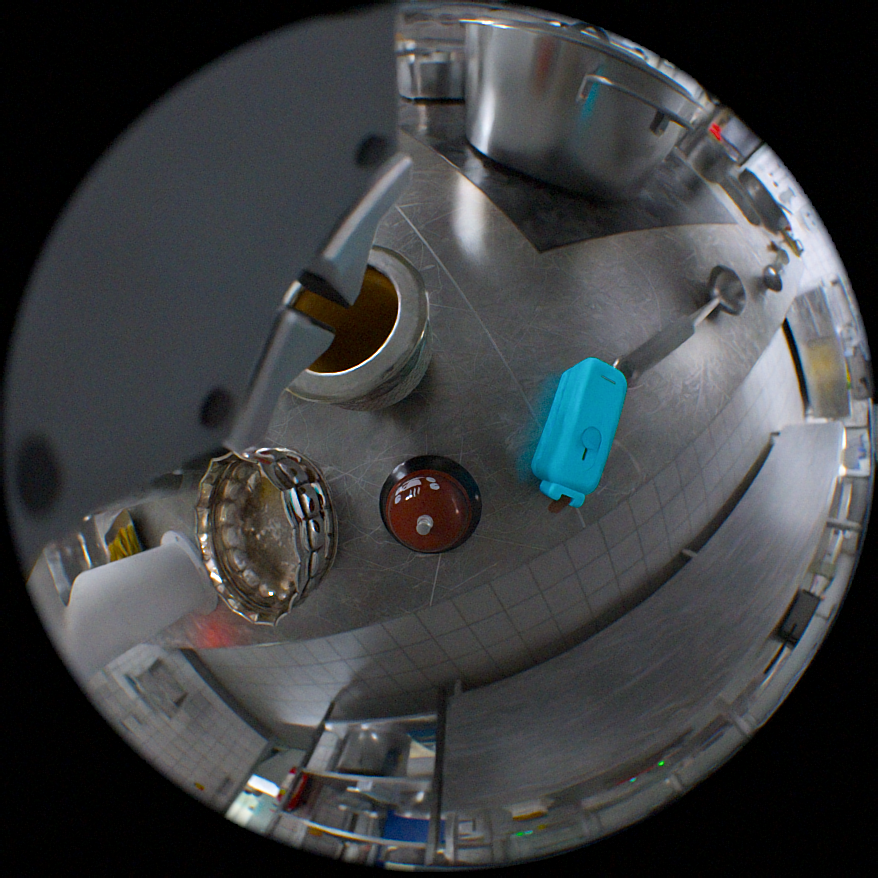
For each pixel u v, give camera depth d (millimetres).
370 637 1154
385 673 1146
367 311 171
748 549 625
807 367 757
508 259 218
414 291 116
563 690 730
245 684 1190
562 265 216
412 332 115
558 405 202
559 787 231
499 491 215
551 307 216
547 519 212
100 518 249
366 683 1149
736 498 1057
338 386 116
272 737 1104
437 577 215
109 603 73
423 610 1145
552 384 214
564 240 215
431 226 222
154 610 127
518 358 216
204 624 228
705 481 1082
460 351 218
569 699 663
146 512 235
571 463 167
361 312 171
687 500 1088
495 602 1131
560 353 215
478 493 210
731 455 1069
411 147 227
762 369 1048
